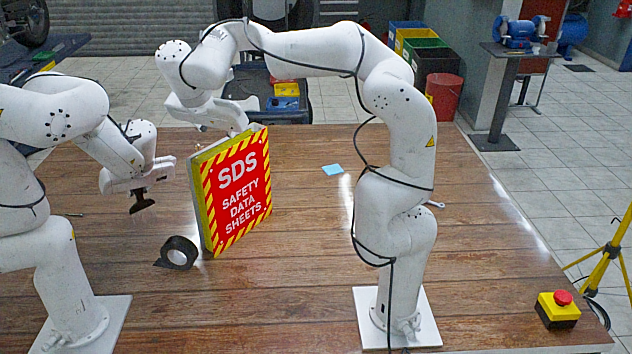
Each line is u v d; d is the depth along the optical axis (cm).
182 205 143.3
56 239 83.8
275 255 123.6
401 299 95.3
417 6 504.3
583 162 336.3
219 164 111.3
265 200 134.4
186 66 82.2
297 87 239.0
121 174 98.6
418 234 85.5
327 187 152.6
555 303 102.3
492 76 354.5
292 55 76.1
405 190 78.9
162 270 118.3
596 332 101.8
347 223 135.8
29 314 105.4
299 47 75.5
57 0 517.5
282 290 112.5
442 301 109.7
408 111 72.5
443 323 104.0
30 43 386.5
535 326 103.2
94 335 98.1
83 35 435.5
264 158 126.9
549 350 99.2
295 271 118.3
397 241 83.3
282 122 278.3
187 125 387.5
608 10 530.0
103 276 116.3
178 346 98.3
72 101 70.6
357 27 79.6
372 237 81.5
